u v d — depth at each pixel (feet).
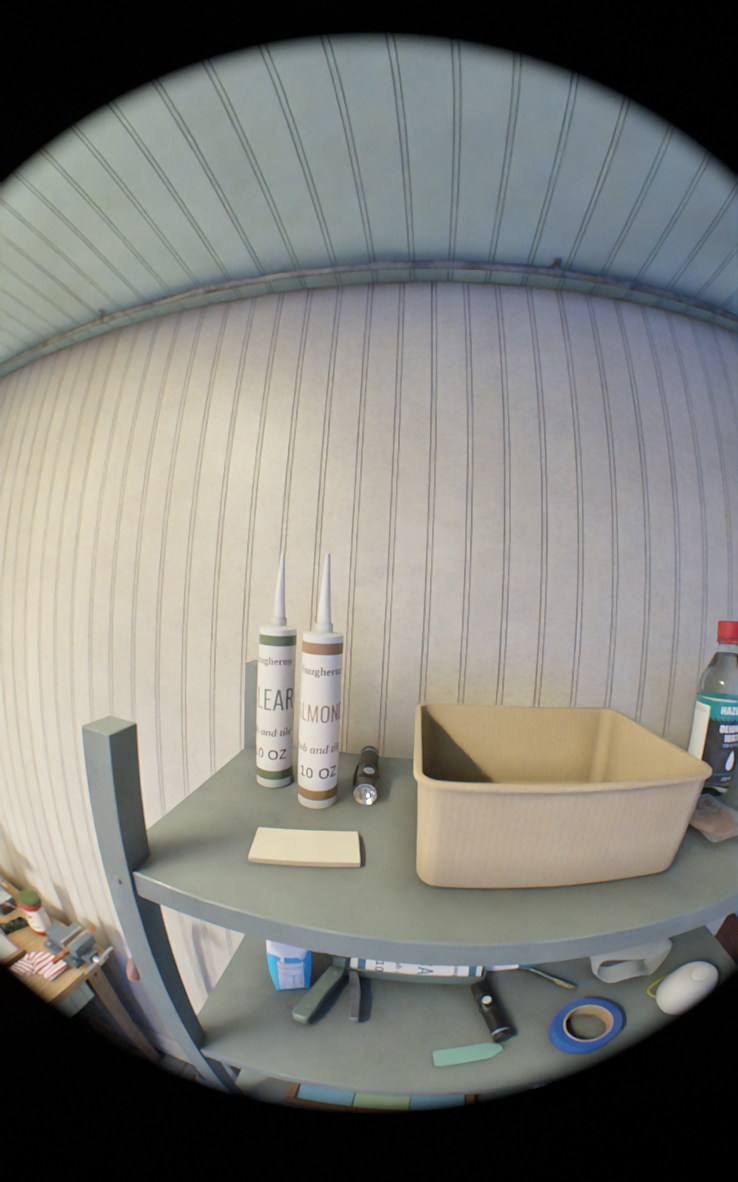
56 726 2.215
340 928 0.721
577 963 1.307
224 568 2.086
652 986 0.929
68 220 1.203
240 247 1.743
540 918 0.723
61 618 2.245
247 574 2.065
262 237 1.682
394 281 2.058
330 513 2.022
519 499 1.895
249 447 2.112
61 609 2.249
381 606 1.957
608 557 1.815
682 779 0.773
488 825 0.859
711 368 1.762
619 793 0.811
